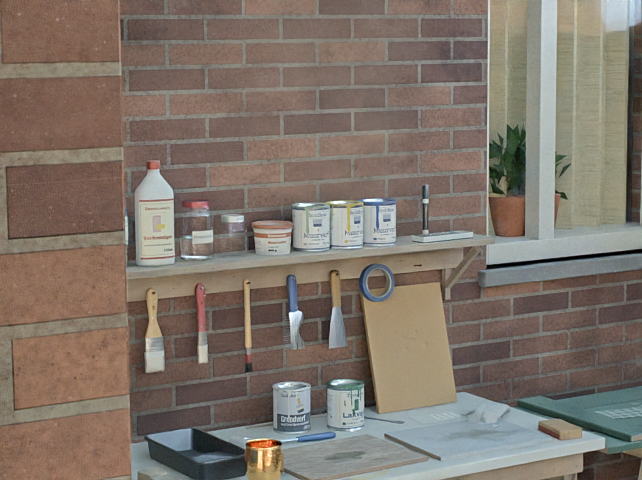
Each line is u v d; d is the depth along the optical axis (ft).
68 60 3.657
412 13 13.913
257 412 13.532
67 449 3.767
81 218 3.719
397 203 14.058
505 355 14.911
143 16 12.554
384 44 13.794
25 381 3.691
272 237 12.937
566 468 13.028
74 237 3.715
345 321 13.906
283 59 13.275
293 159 13.437
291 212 13.486
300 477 11.846
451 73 14.210
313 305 13.710
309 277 13.563
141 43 12.571
